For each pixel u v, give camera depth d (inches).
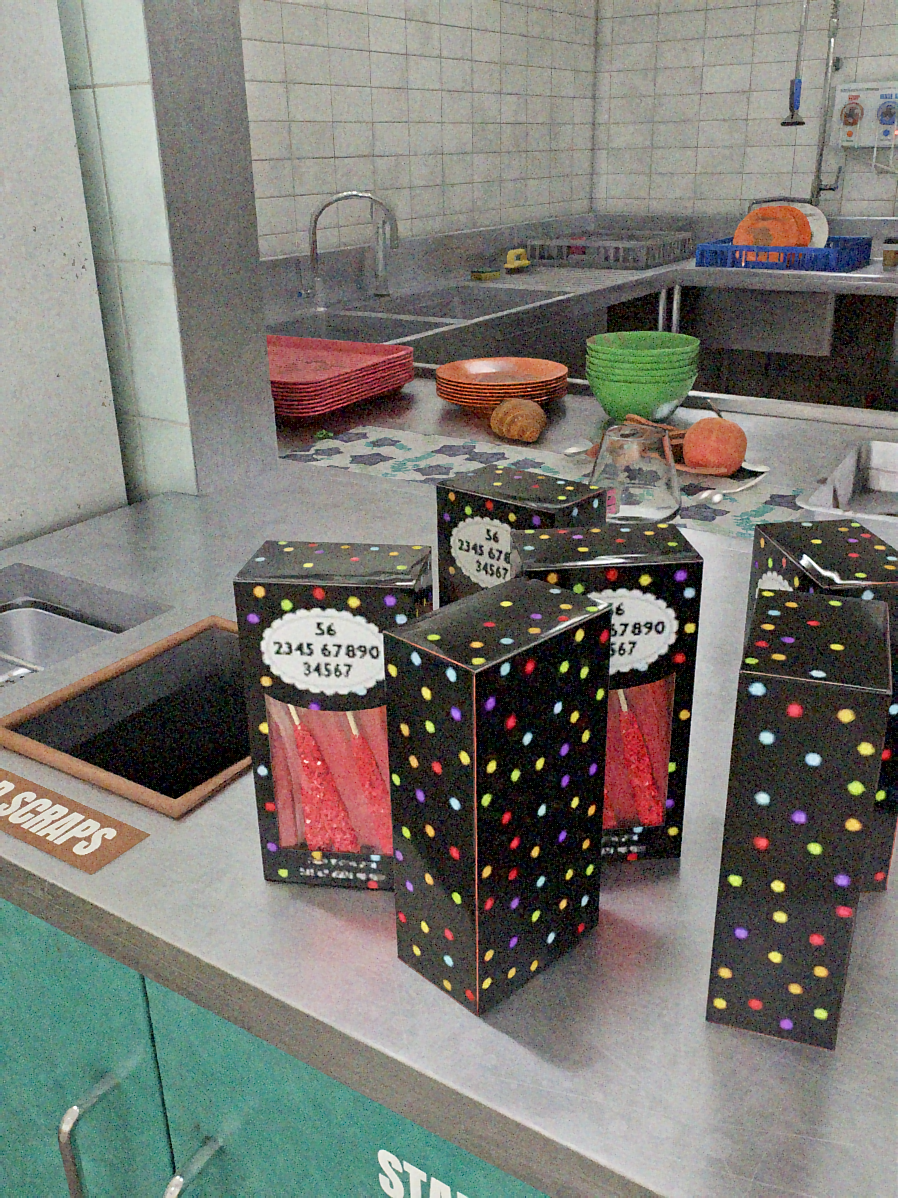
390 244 126.89
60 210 48.94
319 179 126.02
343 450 63.16
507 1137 19.95
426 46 138.15
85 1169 32.82
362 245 133.76
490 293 143.19
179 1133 28.62
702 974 22.93
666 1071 20.56
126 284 53.18
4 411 48.53
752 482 54.74
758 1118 19.53
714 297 154.69
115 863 26.93
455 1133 20.78
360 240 134.58
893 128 153.61
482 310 144.73
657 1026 21.61
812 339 149.18
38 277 48.66
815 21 157.45
